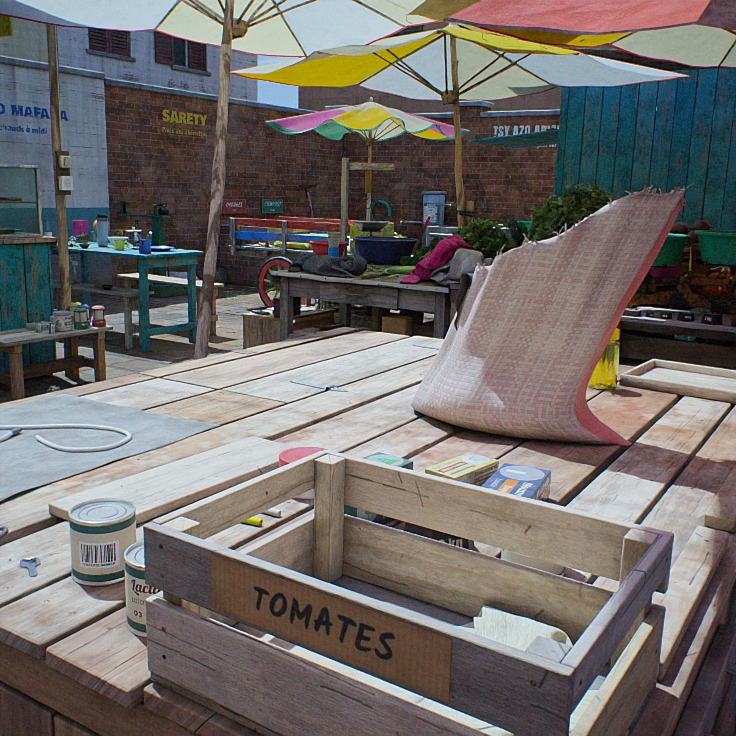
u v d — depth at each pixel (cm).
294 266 440.7
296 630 65.4
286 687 67.1
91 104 869.2
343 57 568.4
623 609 62.6
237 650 69.7
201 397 181.6
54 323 471.9
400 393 189.9
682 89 576.1
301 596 64.5
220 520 81.2
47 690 86.1
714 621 92.4
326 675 64.5
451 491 86.9
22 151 808.5
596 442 153.7
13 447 143.9
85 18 455.9
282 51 536.7
